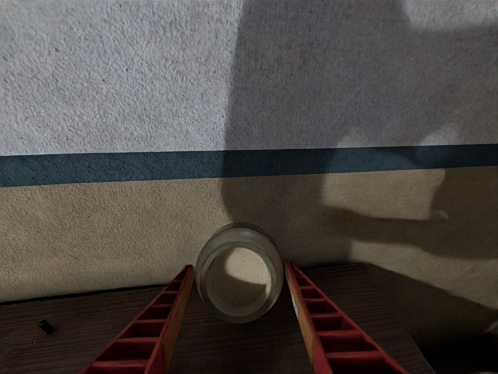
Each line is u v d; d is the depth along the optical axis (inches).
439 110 10.05
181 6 6.62
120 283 13.78
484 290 23.79
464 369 35.41
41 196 9.54
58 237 10.97
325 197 12.15
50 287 13.01
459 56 8.77
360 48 8.06
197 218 11.63
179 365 10.76
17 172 8.78
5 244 10.72
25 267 11.79
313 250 14.87
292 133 9.62
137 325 4.37
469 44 8.55
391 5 7.43
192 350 11.27
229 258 6.22
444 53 8.61
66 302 12.85
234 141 9.42
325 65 8.22
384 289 19.98
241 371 10.69
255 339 11.80
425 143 11.03
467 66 9.05
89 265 12.44
